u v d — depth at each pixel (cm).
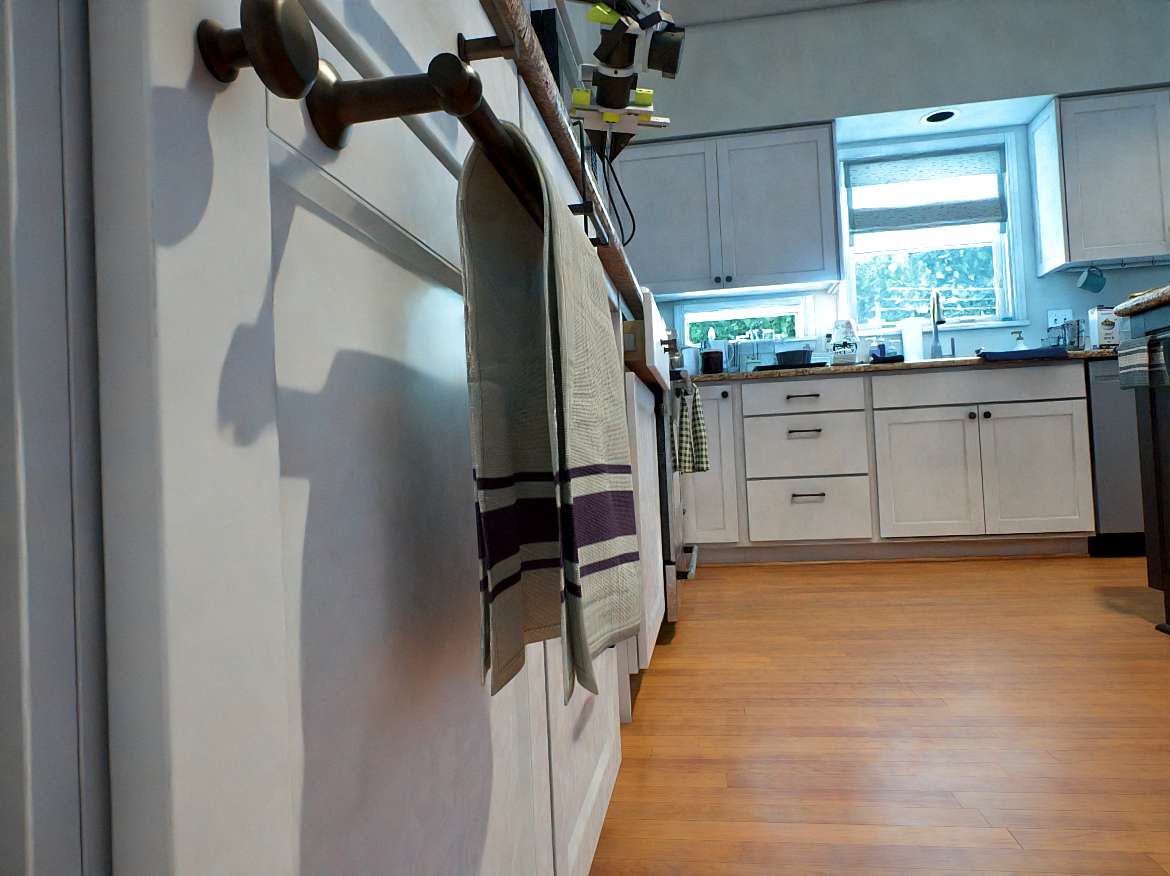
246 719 23.6
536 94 72.2
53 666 19.3
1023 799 114.0
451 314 47.3
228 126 24.2
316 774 28.9
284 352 28.2
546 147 76.3
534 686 60.0
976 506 340.4
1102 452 332.9
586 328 44.6
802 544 353.3
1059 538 343.7
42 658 19.0
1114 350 214.5
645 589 157.9
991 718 148.0
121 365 20.7
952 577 305.7
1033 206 396.8
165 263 21.0
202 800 21.4
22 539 18.6
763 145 388.2
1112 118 364.4
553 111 75.9
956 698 160.5
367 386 35.0
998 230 398.6
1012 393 339.2
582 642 35.3
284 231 28.7
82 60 21.2
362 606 33.4
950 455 343.2
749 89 387.8
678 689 175.8
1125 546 338.2
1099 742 133.9
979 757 129.9
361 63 35.2
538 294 50.0
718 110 390.0
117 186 20.8
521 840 57.0
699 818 112.8
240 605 23.6
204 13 23.3
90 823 20.2
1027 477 338.1
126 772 20.4
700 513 359.4
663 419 217.2
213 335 22.9
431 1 44.1
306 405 29.6
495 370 39.4
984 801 113.9
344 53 34.3
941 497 343.4
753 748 138.6
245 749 23.4
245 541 24.0
